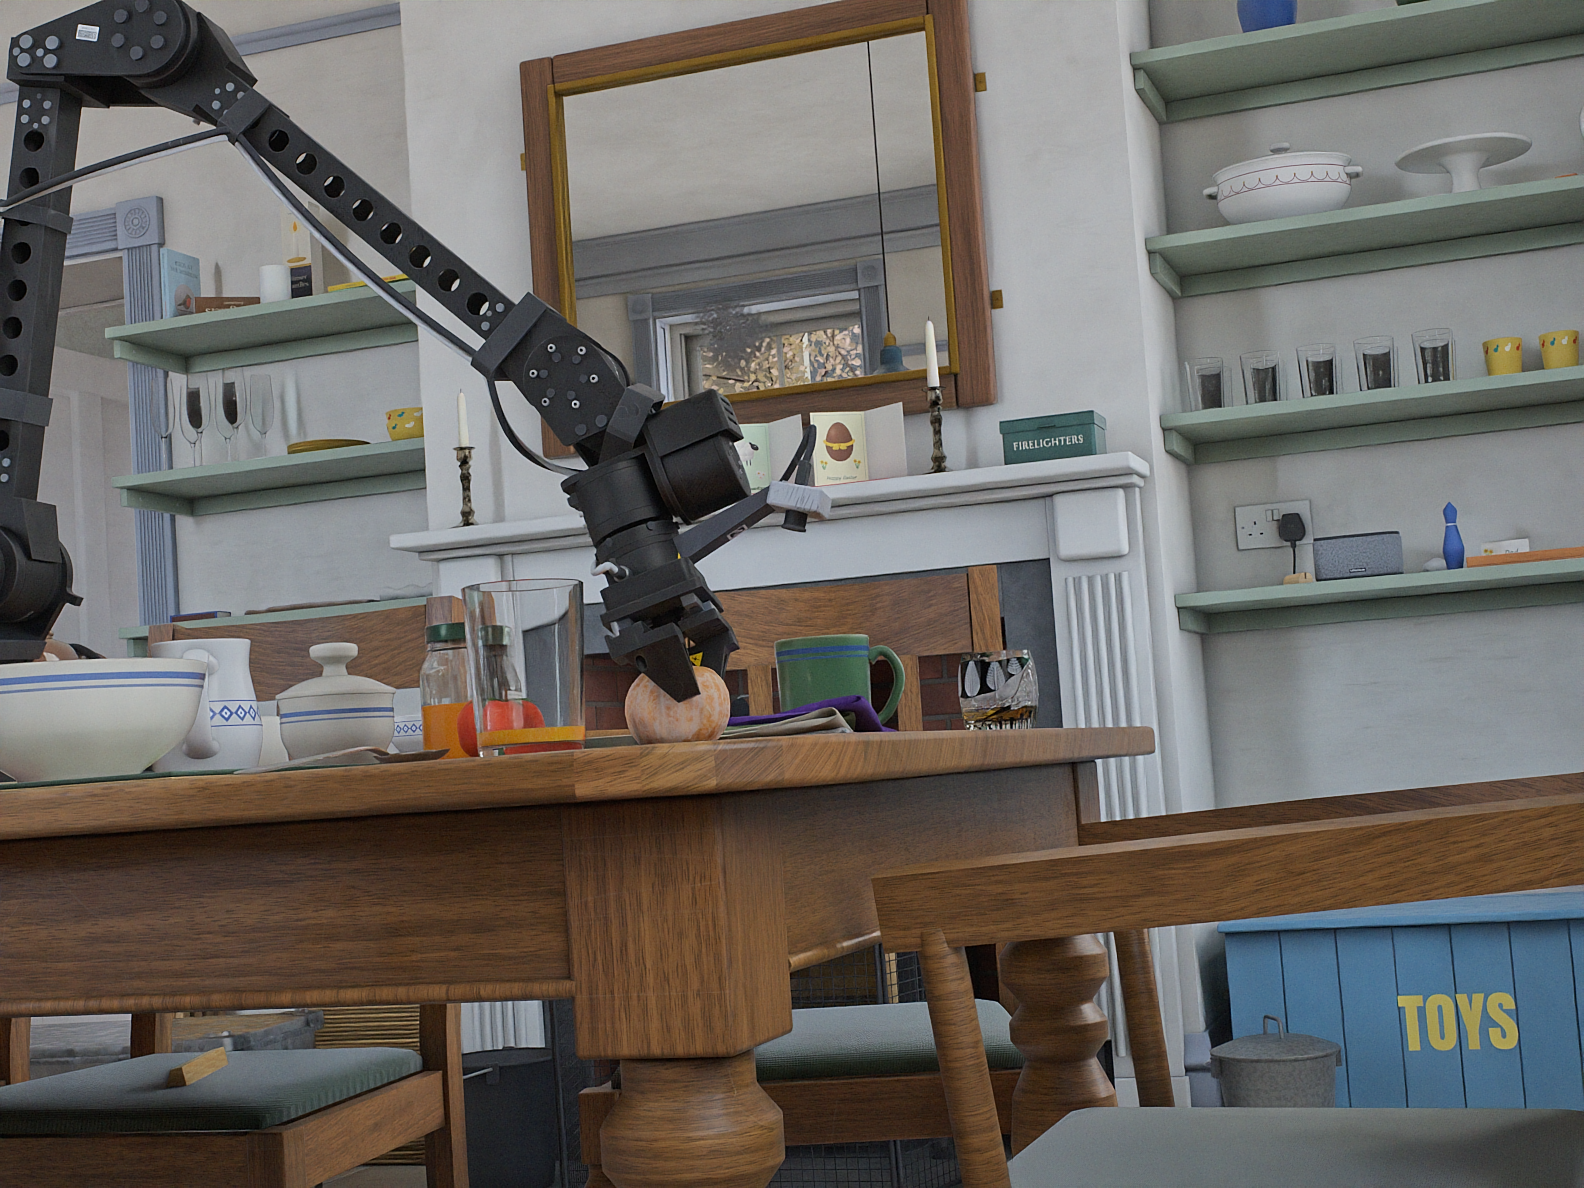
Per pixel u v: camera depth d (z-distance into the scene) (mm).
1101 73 4065
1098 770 3956
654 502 1455
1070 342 4059
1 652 1529
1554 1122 1481
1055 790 1797
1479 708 4163
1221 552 4342
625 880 1090
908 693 2631
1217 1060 3612
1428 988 3791
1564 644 4118
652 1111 1085
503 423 1489
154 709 1261
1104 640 3966
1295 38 4061
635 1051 1084
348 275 5049
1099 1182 1364
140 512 5185
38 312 1548
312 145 1515
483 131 4496
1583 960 3709
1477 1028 3760
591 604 4346
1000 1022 2254
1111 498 3942
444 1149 2416
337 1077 2233
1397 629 4221
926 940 1222
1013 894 1205
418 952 1132
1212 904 1175
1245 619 4300
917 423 4150
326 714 1738
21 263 1576
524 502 4421
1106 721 3956
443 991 1119
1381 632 4231
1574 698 4107
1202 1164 1399
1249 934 3898
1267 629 4304
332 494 5010
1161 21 4438
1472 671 4171
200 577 5142
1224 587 4337
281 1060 2314
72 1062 3794
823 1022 2322
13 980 1215
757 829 1122
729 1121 1081
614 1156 1091
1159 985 3901
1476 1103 3755
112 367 6432
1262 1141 1465
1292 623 4269
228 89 1527
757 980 1103
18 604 1535
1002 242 4112
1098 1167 1414
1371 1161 1371
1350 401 3980
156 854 1188
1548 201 3953
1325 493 4280
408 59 4565
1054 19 4101
